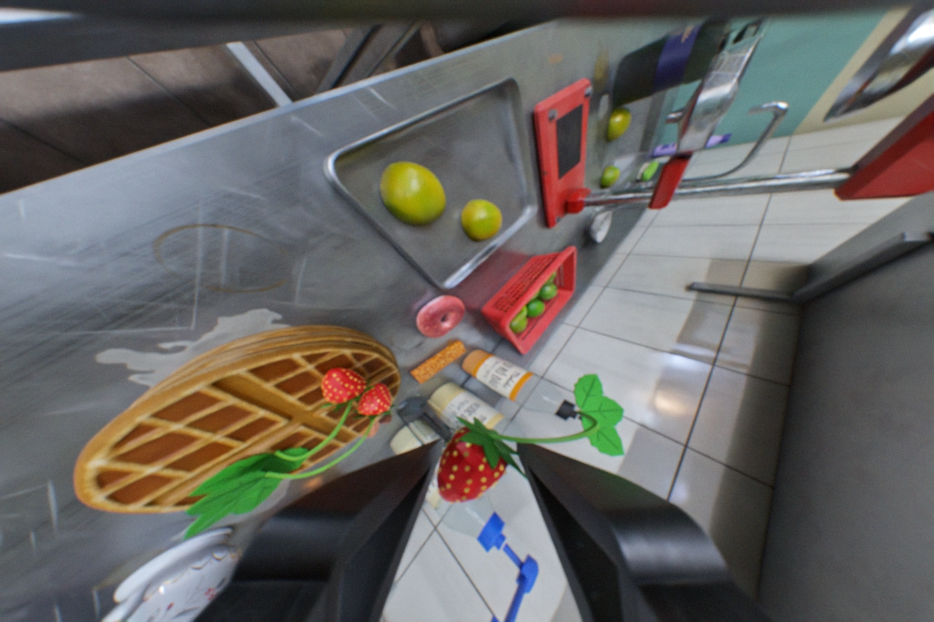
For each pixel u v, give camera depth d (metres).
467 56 0.199
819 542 0.197
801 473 0.241
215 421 0.125
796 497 0.233
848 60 0.610
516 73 0.244
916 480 0.166
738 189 0.289
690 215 0.655
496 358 0.432
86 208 0.103
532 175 0.317
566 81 0.310
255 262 0.155
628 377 0.401
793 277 0.424
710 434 0.312
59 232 0.101
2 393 0.108
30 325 0.106
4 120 0.385
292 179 0.150
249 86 0.552
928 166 0.198
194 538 0.204
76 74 0.409
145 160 0.109
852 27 0.570
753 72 0.698
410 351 0.317
